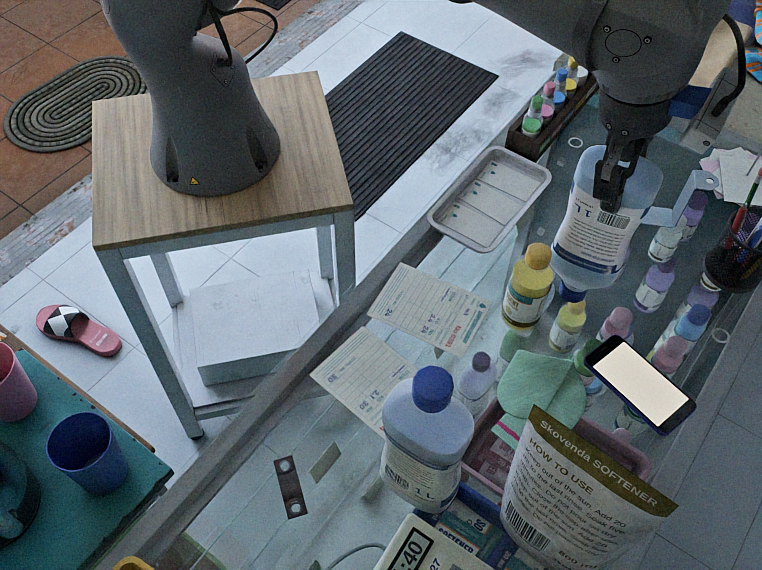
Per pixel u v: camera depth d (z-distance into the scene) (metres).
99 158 1.370
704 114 0.691
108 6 1.047
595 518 0.706
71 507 0.901
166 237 1.273
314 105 1.459
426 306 1.040
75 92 2.699
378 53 2.853
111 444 0.849
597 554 0.749
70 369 2.048
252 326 1.841
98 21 2.961
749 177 1.151
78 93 2.692
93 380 2.029
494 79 2.770
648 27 0.567
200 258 2.276
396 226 2.357
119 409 1.979
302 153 1.382
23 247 2.289
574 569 0.798
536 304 0.959
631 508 0.671
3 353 0.939
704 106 0.695
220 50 1.207
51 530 0.885
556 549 0.789
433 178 2.480
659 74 0.655
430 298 1.048
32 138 2.558
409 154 2.538
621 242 0.903
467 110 2.677
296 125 1.426
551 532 0.771
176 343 1.941
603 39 0.588
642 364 0.980
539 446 0.713
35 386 0.996
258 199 1.315
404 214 2.387
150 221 1.283
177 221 1.283
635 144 0.775
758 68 1.416
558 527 0.756
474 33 2.939
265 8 3.022
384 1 3.058
